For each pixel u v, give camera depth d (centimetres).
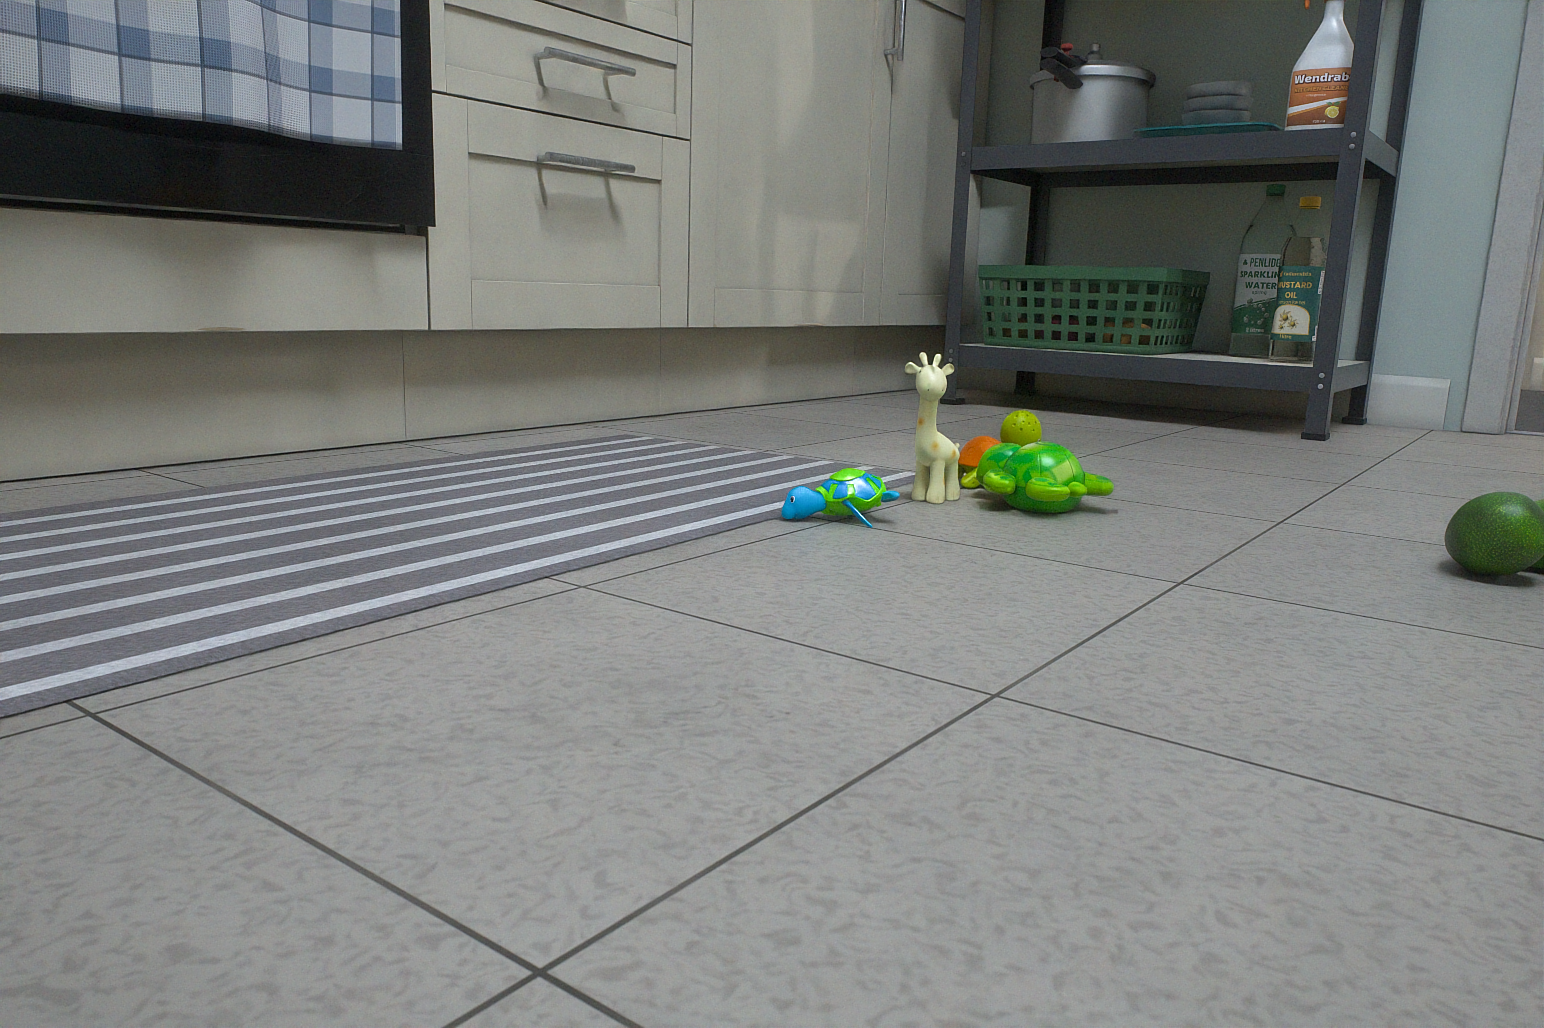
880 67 215.0
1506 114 195.3
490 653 65.6
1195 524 111.0
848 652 68.0
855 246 218.3
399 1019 33.0
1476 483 143.9
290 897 39.3
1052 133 216.4
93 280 110.0
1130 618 77.3
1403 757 54.9
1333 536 107.4
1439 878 43.3
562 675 62.4
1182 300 212.3
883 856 43.5
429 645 66.7
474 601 76.1
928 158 235.5
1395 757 54.8
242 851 42.3
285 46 114.1
